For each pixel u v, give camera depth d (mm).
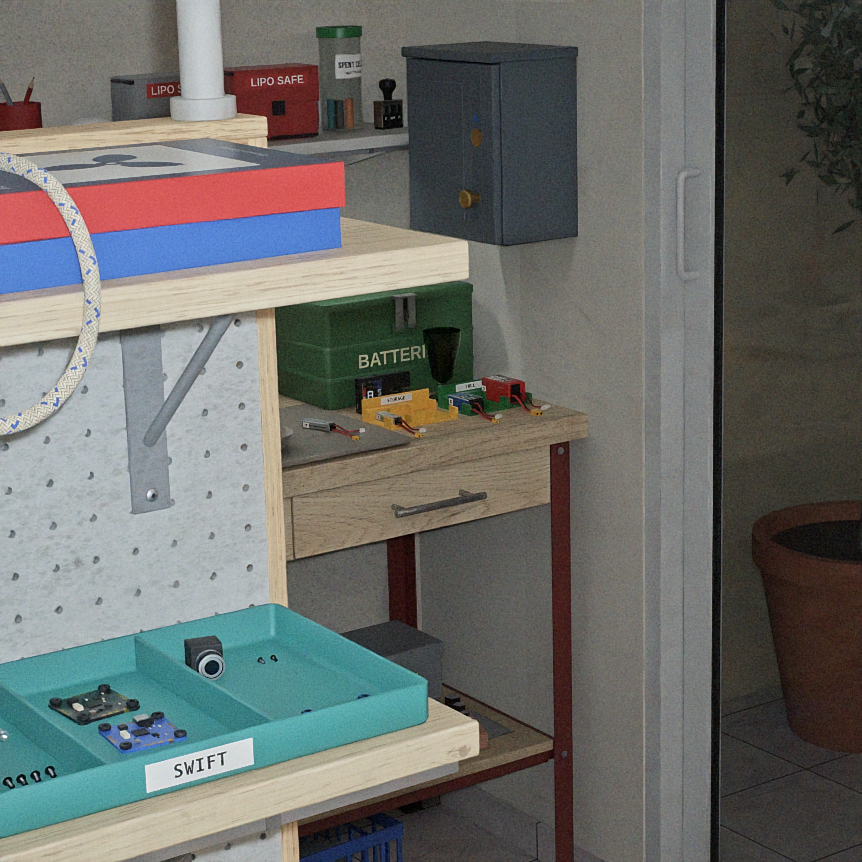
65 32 3381
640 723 3497
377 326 3517
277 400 1259
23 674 1177
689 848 3523
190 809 1038
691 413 3341
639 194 3283
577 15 3338
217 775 1062
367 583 3924
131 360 1193
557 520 3465
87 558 1207
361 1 3682
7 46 3330
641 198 3280
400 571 3926
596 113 3338
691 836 3514
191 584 1250
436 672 3743
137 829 1023
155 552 1232
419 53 3415
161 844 1033
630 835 3570
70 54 3393
